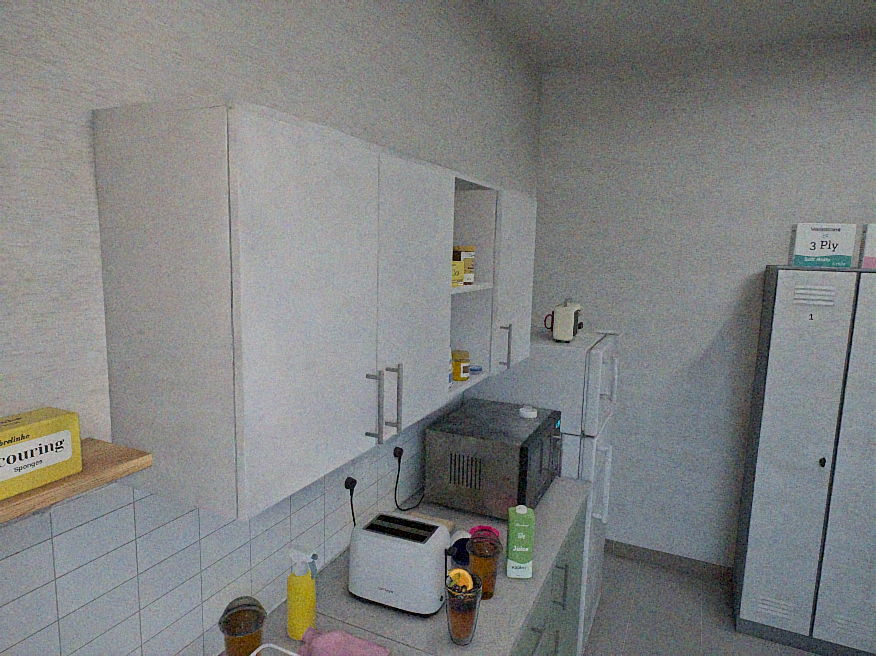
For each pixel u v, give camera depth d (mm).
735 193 2961
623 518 3418
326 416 1077
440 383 1553
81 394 967
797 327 2493
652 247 3167
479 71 2444
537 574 1651
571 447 2367
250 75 1254
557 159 3335
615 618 2853
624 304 3268
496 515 1964
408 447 2109
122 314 970
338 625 1407
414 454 2161
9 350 860
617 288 3275
